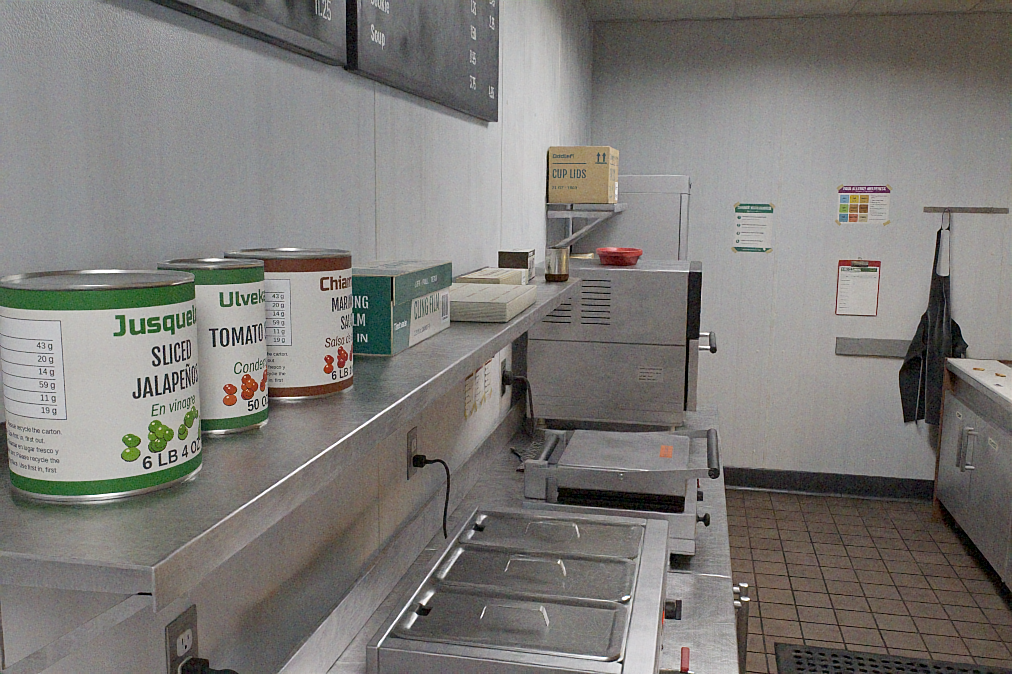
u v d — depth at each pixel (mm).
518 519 1764
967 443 4352
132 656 1111
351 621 1751
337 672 1643
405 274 1460
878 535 4820
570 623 1337
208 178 1236
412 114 2089
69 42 955
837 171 5184
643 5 4841
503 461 2956
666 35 5263
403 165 2041
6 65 871
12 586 907
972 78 4976
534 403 3344
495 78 2763
